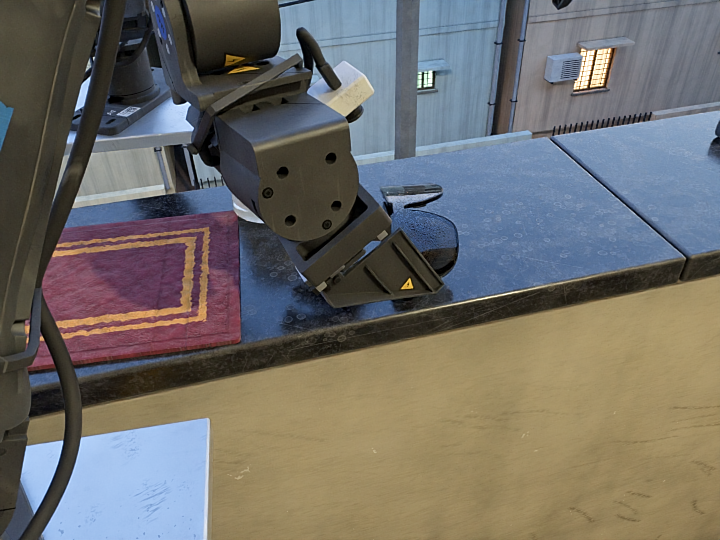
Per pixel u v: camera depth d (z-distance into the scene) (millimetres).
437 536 756
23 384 211
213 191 639
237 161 336
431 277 478
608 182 631
